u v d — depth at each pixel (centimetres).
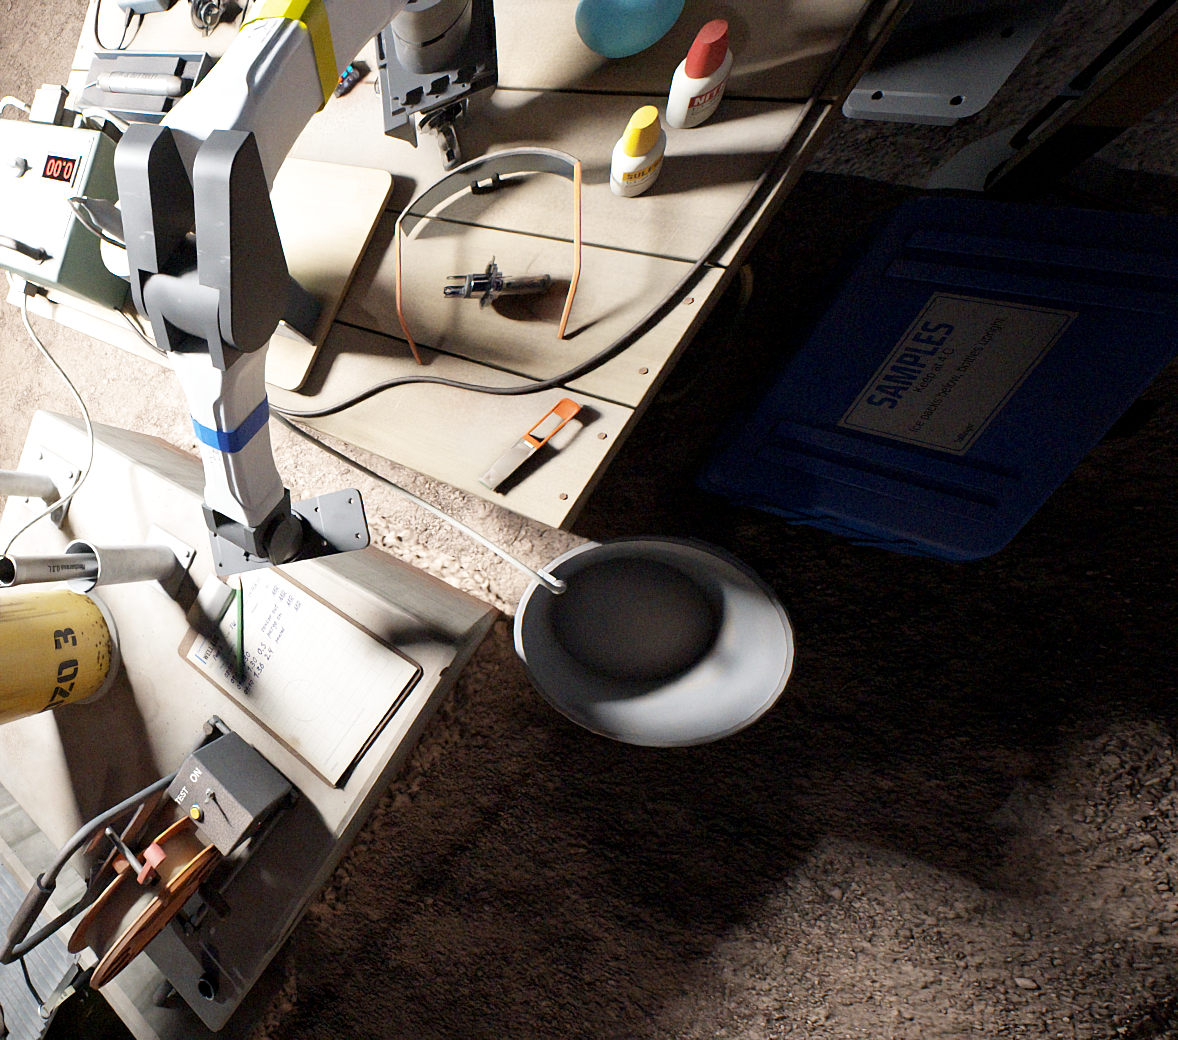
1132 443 68.4
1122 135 68.2
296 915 95.9
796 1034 86.4
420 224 60.2
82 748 113.2
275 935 90.2
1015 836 74.1
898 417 66.4
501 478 55.7
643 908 96.7
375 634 78.4
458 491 111.8
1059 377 59.9
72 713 114.6
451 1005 115.1
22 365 187.5
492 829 109.9
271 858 89.0
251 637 89.4
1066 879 71.9
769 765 87.3
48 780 119.4
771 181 44.9
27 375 186.1
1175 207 66.3
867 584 81.0
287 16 32.0
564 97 52.6
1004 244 61.6
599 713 83.2
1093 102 57.7
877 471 67.5
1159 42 51.2
